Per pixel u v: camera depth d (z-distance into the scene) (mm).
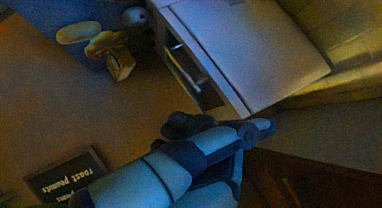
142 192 71
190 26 471
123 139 893
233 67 471
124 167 81
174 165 83
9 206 772
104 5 463
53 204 64
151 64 935
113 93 907
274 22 496
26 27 886
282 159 447
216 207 82
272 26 494
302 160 376
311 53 498
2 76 849
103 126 889
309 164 344
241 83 469
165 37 593
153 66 935
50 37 470
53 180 813
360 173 220
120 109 904
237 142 103
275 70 481
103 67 913
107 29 601
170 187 76
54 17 398
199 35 471
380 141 254
